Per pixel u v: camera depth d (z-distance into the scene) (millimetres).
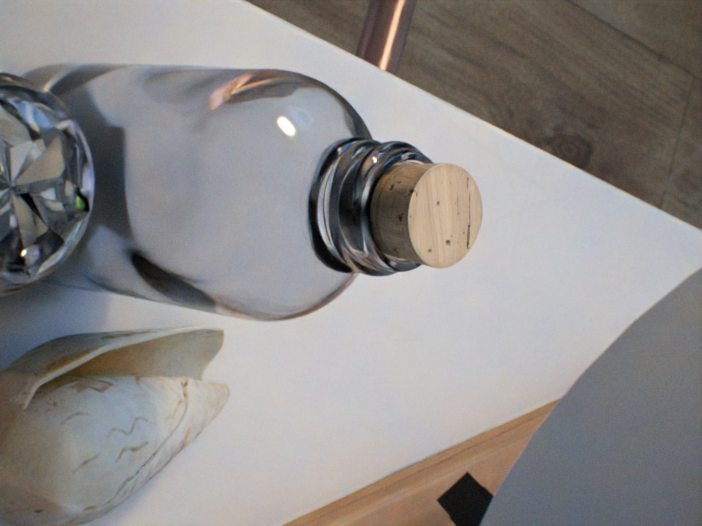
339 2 1393
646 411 131
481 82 1506
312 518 383
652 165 1665
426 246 262
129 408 323
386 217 263
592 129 1605
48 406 313
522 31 1533
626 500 126
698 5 1688
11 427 311
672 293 144
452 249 266
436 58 1468
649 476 126
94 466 313
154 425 328
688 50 1685
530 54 1542
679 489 122
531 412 430
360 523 383
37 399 315
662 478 124
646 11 1639
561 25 1565
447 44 1475
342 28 1398
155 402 331
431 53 1464
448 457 408
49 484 310
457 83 1487
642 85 1645
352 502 389
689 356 132
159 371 356
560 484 134
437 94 1473
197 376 362
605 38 1605
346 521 381
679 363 133
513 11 1523
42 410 312
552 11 1555
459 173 265
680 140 1689
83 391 318
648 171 1662
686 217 1706
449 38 1476
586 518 129
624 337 144
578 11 1578
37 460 309
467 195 267
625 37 1623
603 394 138
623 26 1620
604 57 1606
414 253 261
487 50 1507
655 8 1647
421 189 260
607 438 133
